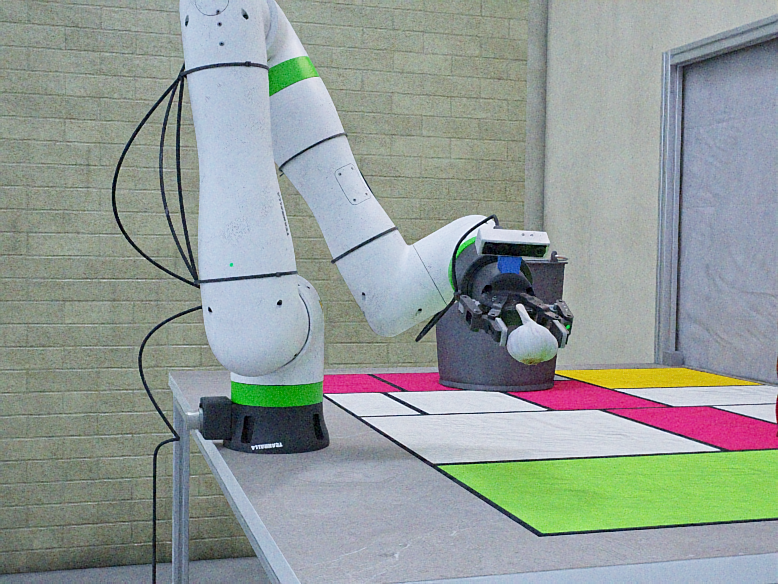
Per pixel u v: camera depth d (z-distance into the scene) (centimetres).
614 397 203.8
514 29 379.3
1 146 330.0
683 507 116.0
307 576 89.8
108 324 342.0
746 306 240.7
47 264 335.6
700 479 130.6
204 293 128.1
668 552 98.7
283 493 120.0
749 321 239.9
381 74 365.4
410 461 139.4
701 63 258.2
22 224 332.8
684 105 266.3
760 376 236.1
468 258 134.9
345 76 361.6
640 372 247.5
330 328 364.1
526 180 383.4
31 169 332.9
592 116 349.4
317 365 147.0
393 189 368.6
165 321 147.0
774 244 231.2
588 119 352.2
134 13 340.0
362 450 146.5
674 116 265.6
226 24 125.2
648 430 166.2
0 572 335.7
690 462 141.1
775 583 99.5
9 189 331.2
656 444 154.1
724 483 128.5
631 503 117.4
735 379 236.5
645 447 151.6
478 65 375.8
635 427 168.9
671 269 266.8
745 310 241.0
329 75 360.0
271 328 126.0
